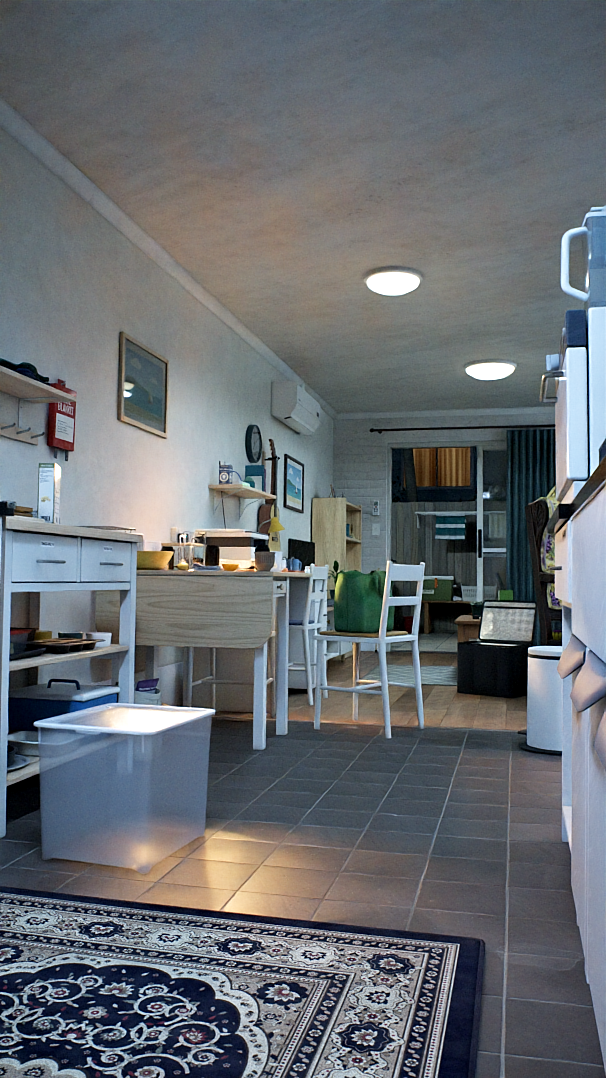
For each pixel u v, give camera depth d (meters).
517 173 3.554
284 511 6.996
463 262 4.580
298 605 5.488
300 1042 1.320
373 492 8.774
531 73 2.835
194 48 2.724
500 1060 1.286
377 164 3.497
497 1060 1.285
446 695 5.431
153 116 3.140
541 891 2.005
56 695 2.931
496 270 4.691
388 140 3.301
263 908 1.889
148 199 3.847
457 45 2.691
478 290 5.023
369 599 4.110
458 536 11.415
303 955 1.635
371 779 3.133
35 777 3.088
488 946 1.699
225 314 5.462
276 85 2.932
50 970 1.552
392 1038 1.333
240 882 2.051
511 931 1.772
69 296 3.604
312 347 6.325
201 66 2.823
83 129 3.234
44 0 2.486
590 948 1.320
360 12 2.537
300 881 2.063
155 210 3.965
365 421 8.836
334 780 3.112
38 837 2.377
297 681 5.462
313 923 1.795
